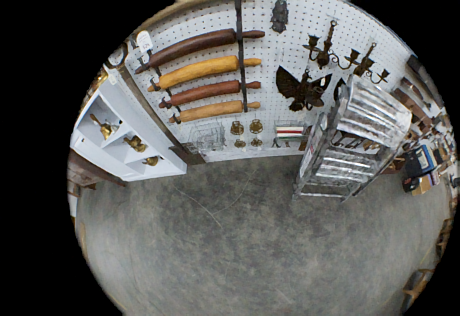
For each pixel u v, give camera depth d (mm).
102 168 497
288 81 390
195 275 650
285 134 641
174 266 654
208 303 565
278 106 536
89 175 382
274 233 794
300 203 870
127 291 397
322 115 395
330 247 753
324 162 575
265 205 861
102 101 217
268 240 776
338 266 693
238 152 892
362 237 766
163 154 629
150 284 537
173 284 589
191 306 529
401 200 875
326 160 561
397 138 344
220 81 374
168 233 746
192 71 263
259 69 348
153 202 823
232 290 630
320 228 806
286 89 432
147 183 880
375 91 255
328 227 807
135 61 143
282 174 945
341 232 791
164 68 240
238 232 789
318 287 637
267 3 104
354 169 588
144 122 428
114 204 760
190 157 804
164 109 415
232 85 363
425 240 619
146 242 689
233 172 941
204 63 255
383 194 902
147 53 146
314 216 837
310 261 720
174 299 529
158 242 708
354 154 472
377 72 266
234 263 710
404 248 662
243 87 362
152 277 573
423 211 799
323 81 370
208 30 170
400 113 270
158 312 411
